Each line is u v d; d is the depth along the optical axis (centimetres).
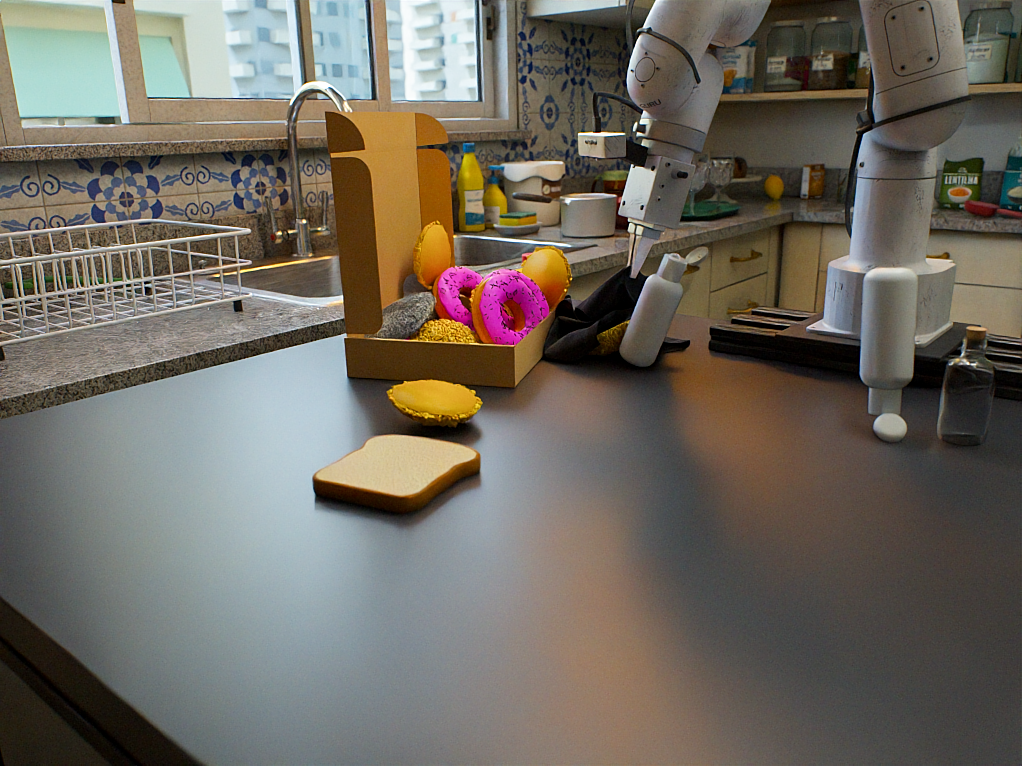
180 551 57.8
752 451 73.1
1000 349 91.5
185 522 62.1
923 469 68.6
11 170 144.3
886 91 80.3
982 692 42.1
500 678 43.9
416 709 41.7
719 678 43.6
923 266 93.2
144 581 54.1
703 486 66.3
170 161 166.0
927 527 59.0
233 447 76.4
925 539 57.3
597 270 178.9
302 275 180.4
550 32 249.8
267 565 55.7
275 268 175.0
